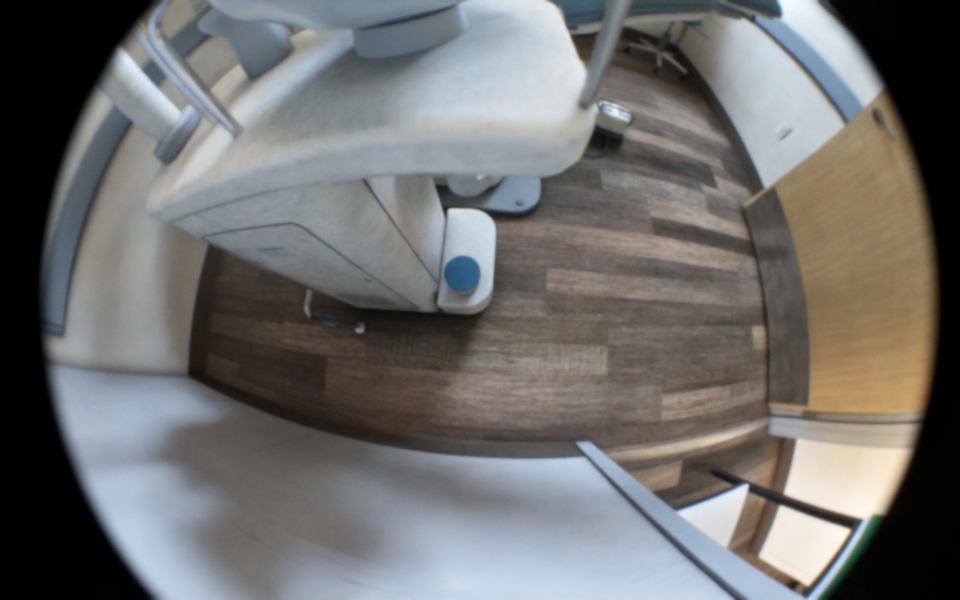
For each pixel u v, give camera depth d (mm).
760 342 807
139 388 301
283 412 709
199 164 119
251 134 119
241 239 240
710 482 686
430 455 633
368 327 829
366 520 301
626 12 56
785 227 675
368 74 126
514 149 123
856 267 297
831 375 398
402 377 797
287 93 128
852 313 322
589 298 850
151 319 475
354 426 751
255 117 125
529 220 908
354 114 116
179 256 625
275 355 803
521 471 566
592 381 793
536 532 316
